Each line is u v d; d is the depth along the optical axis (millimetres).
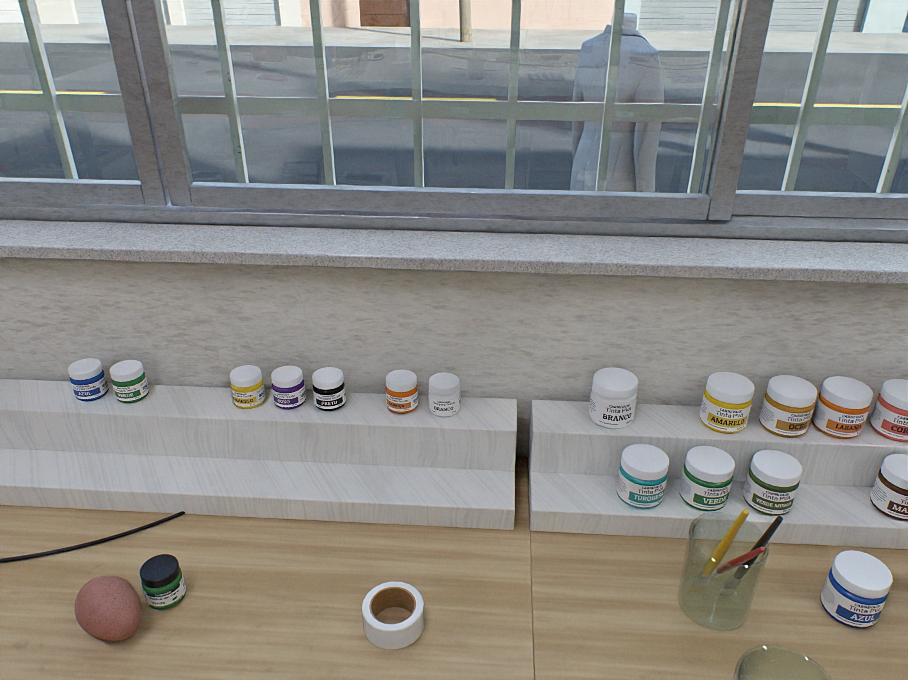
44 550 871
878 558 865
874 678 725
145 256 901
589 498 904
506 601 807
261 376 957
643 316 925
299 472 946
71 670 730
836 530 869
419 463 955
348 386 1008
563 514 885
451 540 888
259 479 933
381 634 741
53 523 911
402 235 941
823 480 925
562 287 913
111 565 851
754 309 910
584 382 980
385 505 896
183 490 914
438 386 924
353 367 992
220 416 943
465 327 950
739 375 923
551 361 967
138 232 947
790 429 898
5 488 924
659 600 809
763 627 778
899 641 763
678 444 912
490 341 958
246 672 728
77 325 987
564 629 775
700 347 942
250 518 920
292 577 836
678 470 933
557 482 930
